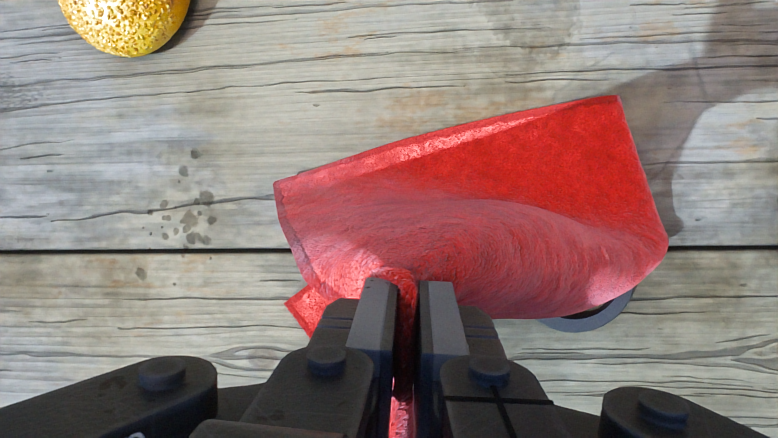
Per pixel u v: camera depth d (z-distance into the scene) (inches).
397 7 10.86
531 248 6.09
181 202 11.46
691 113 10.39
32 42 11.65
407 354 3.74
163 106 11.42
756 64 10.24
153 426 2.04
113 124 11.55
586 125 10.38
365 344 2.84
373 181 10.42
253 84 11.21
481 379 2.38
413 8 10.83
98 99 11.56
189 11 11.29
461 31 10.75
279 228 11.28
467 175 10.67
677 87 10.40
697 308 10.53
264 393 2.22
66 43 11.58
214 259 11.44
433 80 10.85
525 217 6.55
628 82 10.48
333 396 2.22
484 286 5.23
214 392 2.30
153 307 11.62
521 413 2.15
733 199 10.38
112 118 11.54
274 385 2.29
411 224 5.44
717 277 10.46
